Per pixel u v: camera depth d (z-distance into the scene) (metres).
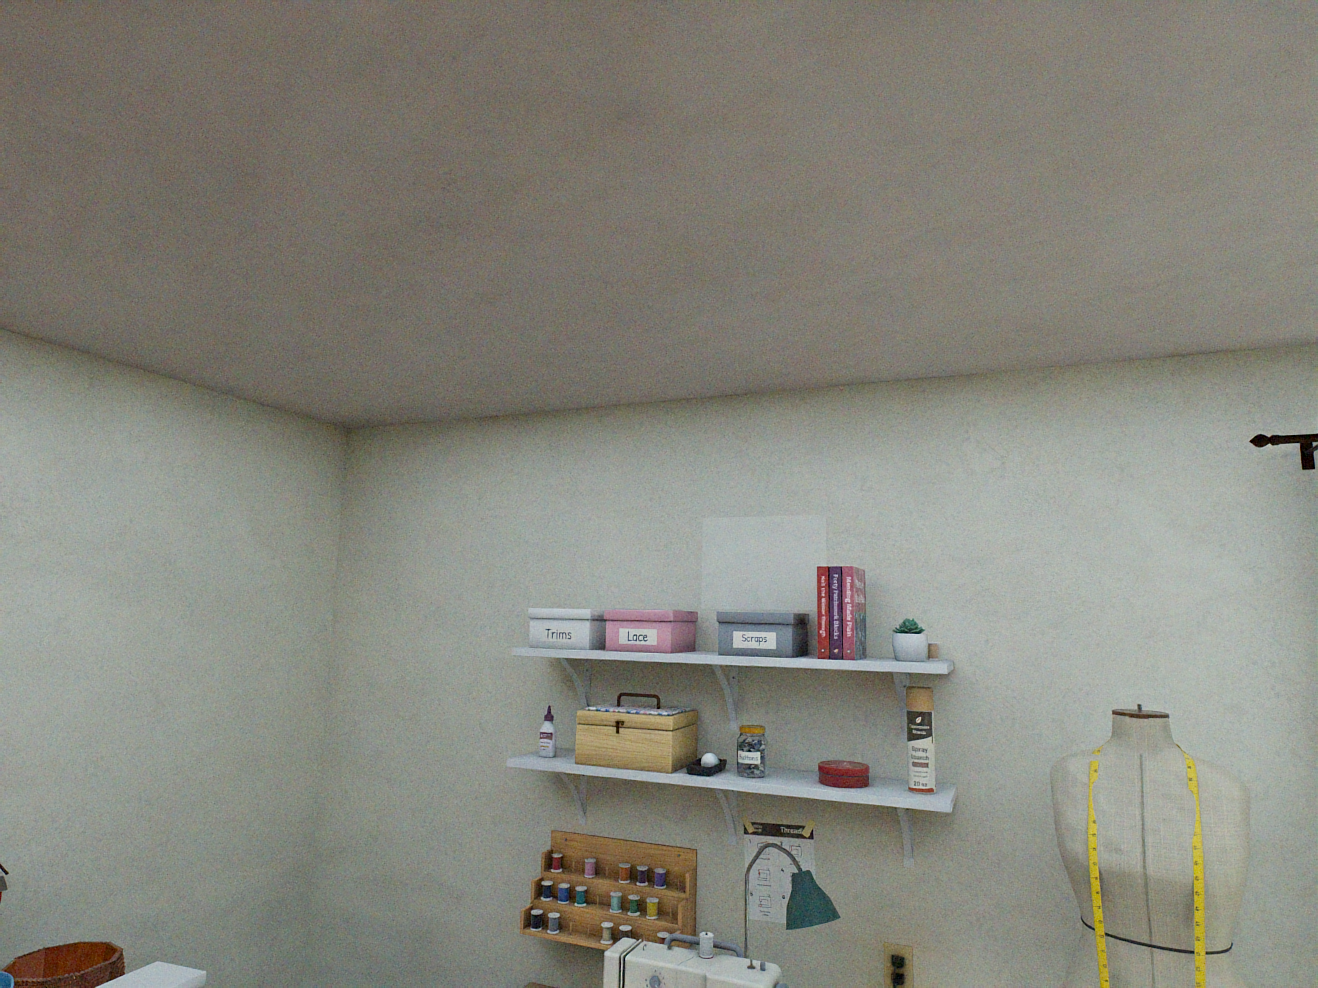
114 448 2.187
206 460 2.436
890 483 2.196
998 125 1.075
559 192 1.268
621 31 0.916
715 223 1.358
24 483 1.983
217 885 2.416
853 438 2.252
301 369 2.233
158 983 1.785
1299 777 1.773
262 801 2.570
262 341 2.005
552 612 2.287
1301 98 1.008
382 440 2.892
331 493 2.880
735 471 2.369
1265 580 1.847
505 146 1.146
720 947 1.890
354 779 2.727
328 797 2.757
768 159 1.166
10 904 1.922
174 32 0.931
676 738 2.128
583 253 1.481
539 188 1.258
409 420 2.807
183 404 2.375
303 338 1.977
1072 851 1.601
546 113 1.069
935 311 1.725
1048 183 1.215
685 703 2.326
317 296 1.710
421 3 0.879
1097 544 1.986
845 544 2.218
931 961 1.993
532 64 0.974
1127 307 1.683
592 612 2.251
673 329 1.865
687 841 2.266
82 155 1.190
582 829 2.390
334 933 2.668
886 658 2.102
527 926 2.266
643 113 1.065
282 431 2.696
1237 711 1.832
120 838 2.161
